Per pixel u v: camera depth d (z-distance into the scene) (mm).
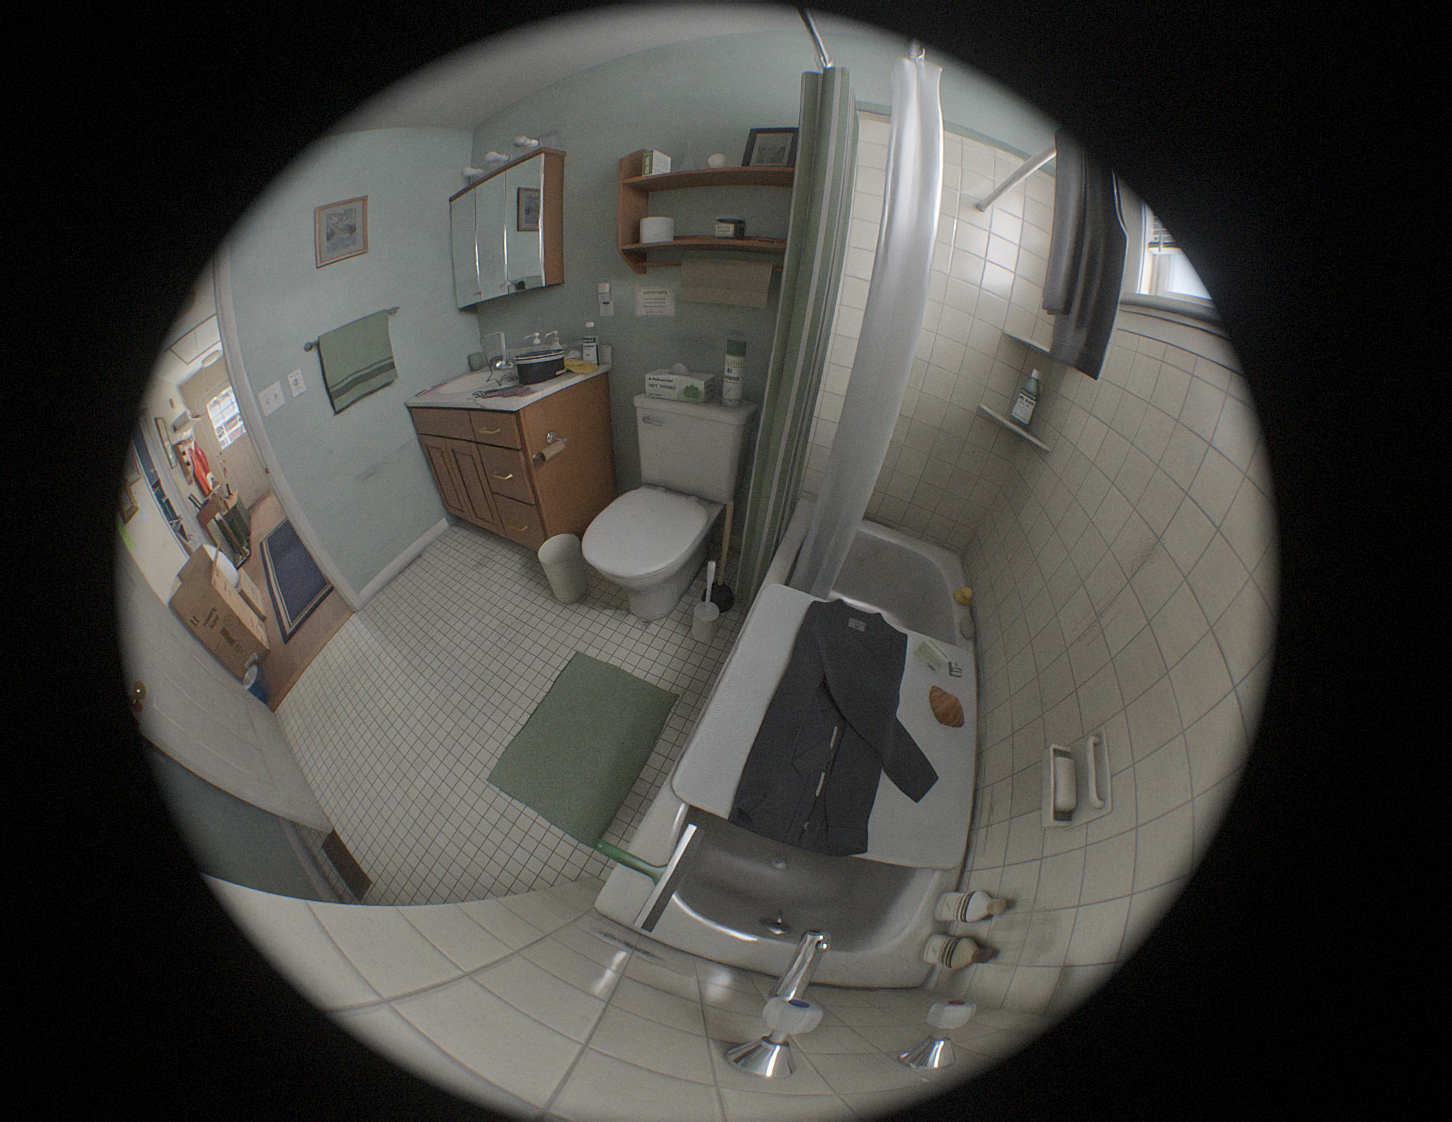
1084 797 244
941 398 892
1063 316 220
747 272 833
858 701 731
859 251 688
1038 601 620
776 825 559
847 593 1427
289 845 368
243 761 328
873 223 597
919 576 1243
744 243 707
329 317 616
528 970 153
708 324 1075
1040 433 692
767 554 1162
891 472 1157
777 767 635
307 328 544
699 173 564
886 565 1307
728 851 767
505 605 1435
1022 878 270
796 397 777
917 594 1264
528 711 1108
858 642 861
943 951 267
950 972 227
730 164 591
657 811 598
